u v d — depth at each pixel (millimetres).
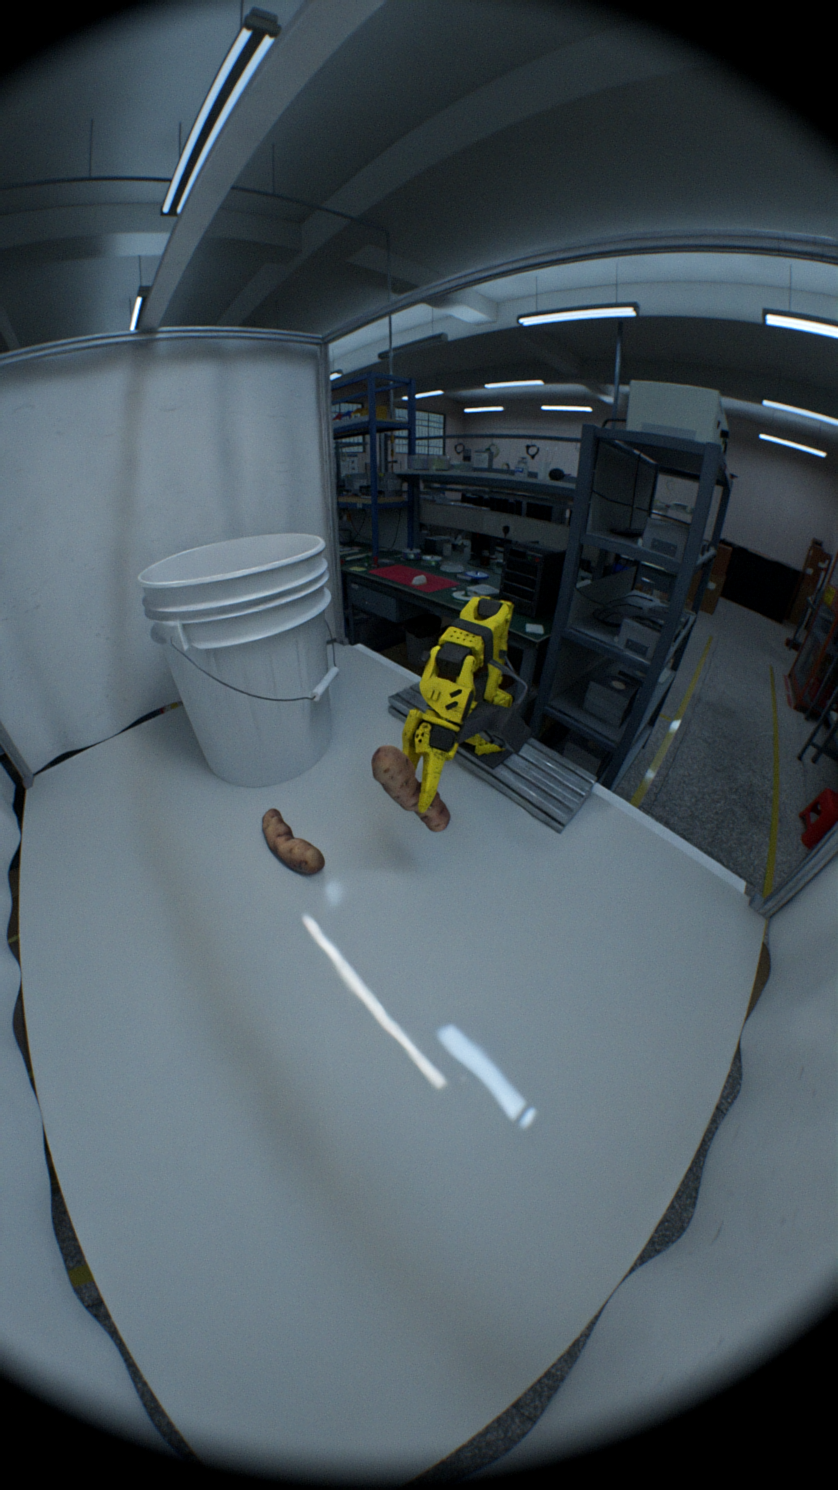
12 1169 121
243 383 601
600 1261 115
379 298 2837
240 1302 105
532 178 900
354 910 448
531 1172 200
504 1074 283
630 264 1463
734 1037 244
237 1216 173
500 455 8701
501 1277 125
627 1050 275
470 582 1769
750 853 1244
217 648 461
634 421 730
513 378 4978
